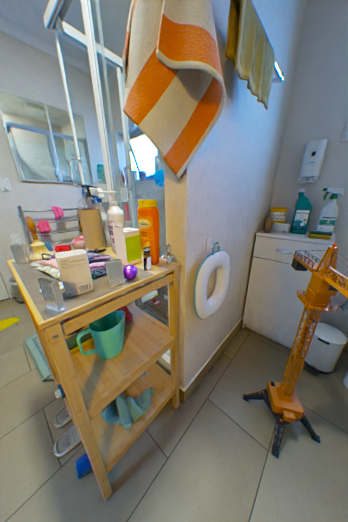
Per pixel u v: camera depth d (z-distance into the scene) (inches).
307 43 36.67
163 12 13.90
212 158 23.36
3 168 62.27
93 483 25.09
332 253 20.70
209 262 25.60
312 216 43.77
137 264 23.24
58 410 33.78
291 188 45.13
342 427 30.98
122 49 64.94
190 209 22.34
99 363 22.93
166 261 23.12
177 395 32.64
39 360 43.92
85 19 27.71
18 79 60.10
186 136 18.66
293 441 29.25
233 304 44.90
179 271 25.66
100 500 23.67
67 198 79.15
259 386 37.81
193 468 26.41
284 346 47.90
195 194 22.40
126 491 24.39
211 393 36.52
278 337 47.06
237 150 27.94
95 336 21.74
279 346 47.92
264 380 39.04
